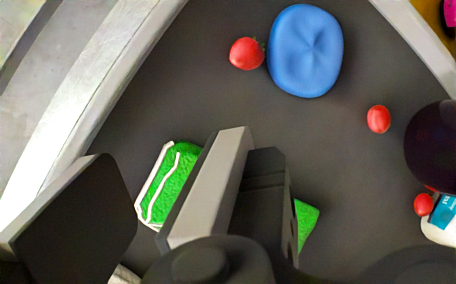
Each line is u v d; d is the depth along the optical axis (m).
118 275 0.247
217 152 0.059
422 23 0.273
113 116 0.245
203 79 0.258
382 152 0.312
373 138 0.307
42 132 0.266
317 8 0.261
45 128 0.265
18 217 0.054
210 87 0.260
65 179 0.066
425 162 0.262
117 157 0.249
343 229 0.312
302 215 0.277
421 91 0.318
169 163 0.245
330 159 0.297
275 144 0.281
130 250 0.261
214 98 0.262
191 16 0.249
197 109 0.260
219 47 0.258
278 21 0.255
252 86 0.269
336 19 0.281
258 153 0.065
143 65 0.245
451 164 0.235
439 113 0.257
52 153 0.256
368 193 0.314
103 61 0.260
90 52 0.268
